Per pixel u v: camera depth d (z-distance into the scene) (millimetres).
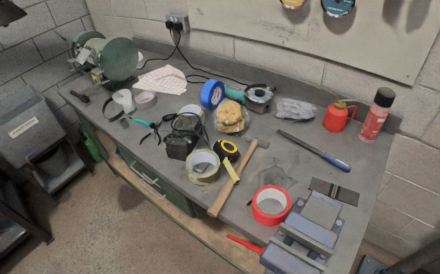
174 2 1155
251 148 804
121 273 1314
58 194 1772
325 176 723
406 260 937
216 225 1327
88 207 1678
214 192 713
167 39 1384
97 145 1629
